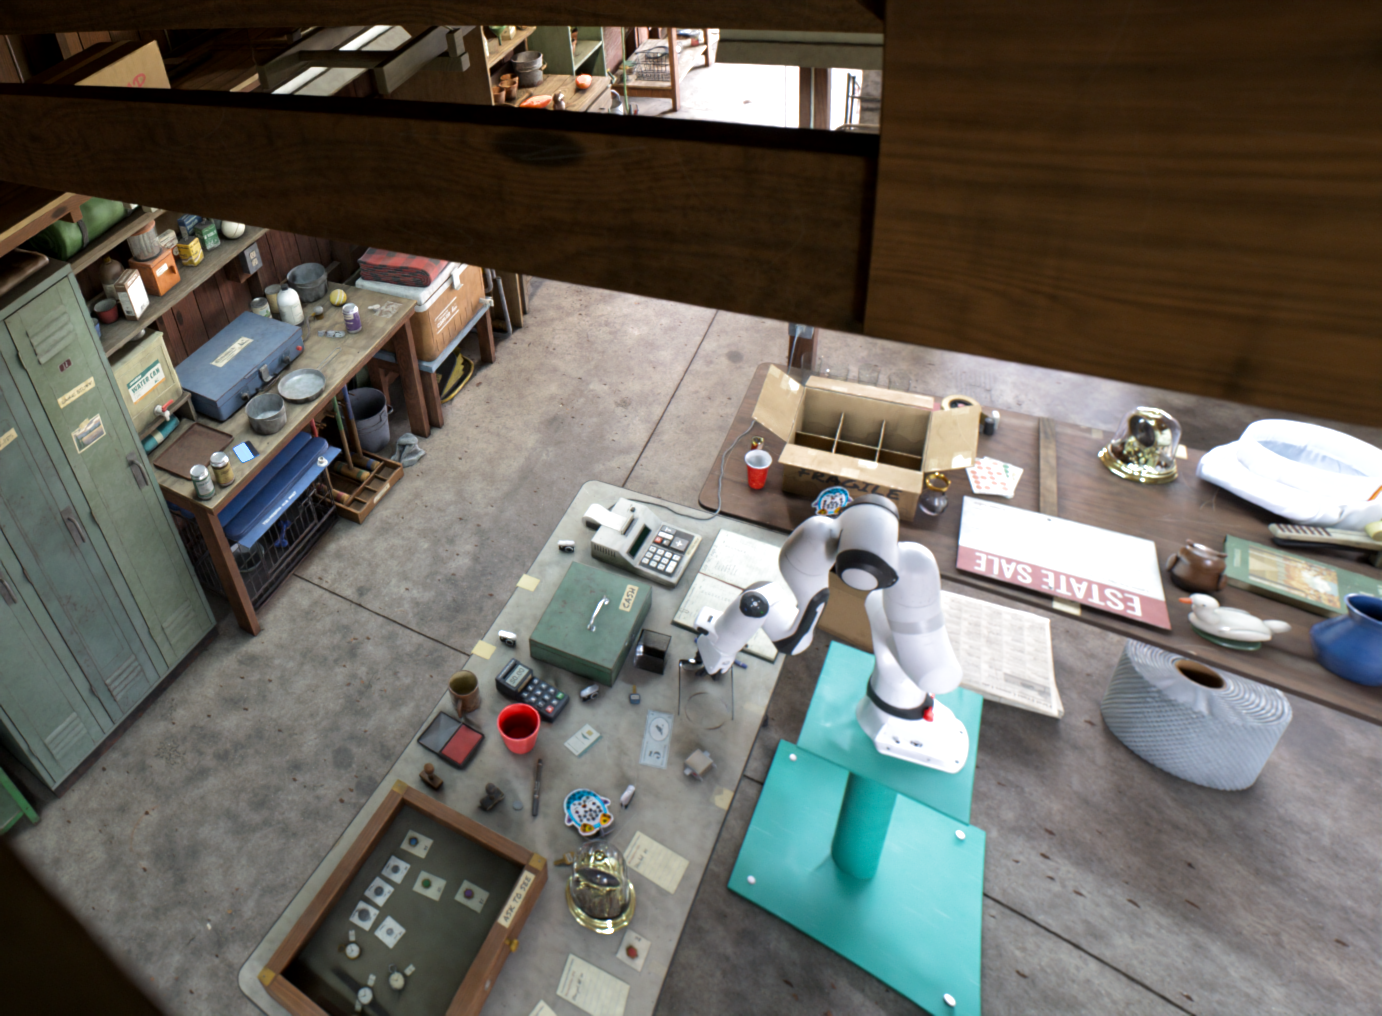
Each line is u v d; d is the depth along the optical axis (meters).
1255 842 2.038
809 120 2.579
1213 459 2.069
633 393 4.125
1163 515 2.072
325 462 3.617
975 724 1.806
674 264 0.641
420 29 4.329
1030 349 0.476
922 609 1.611
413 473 4.098
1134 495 2.137
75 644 2.991
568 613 2.317
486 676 2.314
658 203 0.627
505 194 0.718
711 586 2.318
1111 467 2.210
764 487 2.568
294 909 1.887
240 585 3.393
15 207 2.629
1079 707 2.333
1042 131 0.424
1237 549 1.937
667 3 1.132
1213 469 2.053
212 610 3.693
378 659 3.261
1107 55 0.391
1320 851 2.014
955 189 0.468
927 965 1.956
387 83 2.018
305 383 3.623
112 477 3.023
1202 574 1.870
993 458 2.365
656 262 0.651
